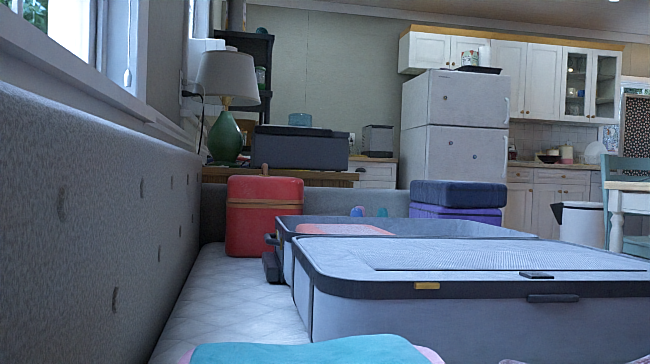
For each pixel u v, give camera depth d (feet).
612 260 2.242
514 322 1.666
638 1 14.187
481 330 1.645
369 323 1.574
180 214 3.046
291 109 15.311
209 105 6.470
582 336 1.716
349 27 15.564
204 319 2.220
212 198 4.689
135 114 2.755
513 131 16.688
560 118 15.892
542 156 15.012
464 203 4.165
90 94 2.027
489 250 2.404
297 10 15.248
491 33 15.262
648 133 15.031
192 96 5.754
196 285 2.871
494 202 4.232
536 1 14.505
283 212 3.802
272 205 3.783
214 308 2.400
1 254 0.731
